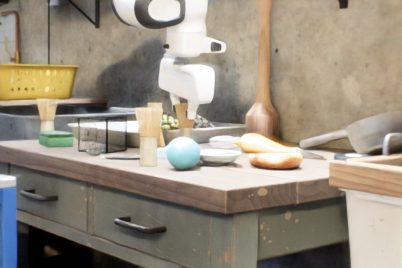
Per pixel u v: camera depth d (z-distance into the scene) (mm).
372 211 1076
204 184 1123
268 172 1272
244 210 1104
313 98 1787
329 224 1271
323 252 1784
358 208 1096
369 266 1093
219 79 2060
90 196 1441
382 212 1062
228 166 1348
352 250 1115
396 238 1048
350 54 1692
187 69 1510
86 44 2624
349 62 1695
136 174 1259
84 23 2629
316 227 1249
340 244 1740
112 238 1382
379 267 1078
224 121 2051
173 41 1528
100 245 1419
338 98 1726
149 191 1230
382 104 1628
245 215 1117
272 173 1259
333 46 1731
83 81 2652
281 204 1157
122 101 2456
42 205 1603
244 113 1984
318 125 1778
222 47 1575
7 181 1166
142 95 2362
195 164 1298
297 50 1822
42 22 2882
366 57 1657
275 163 1293
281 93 1872
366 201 1083
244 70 1977
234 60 2007
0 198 1160
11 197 1174
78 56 2673
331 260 1765
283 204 1160
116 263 2531
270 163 1295
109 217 1387
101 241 1415
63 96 2354
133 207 1321
